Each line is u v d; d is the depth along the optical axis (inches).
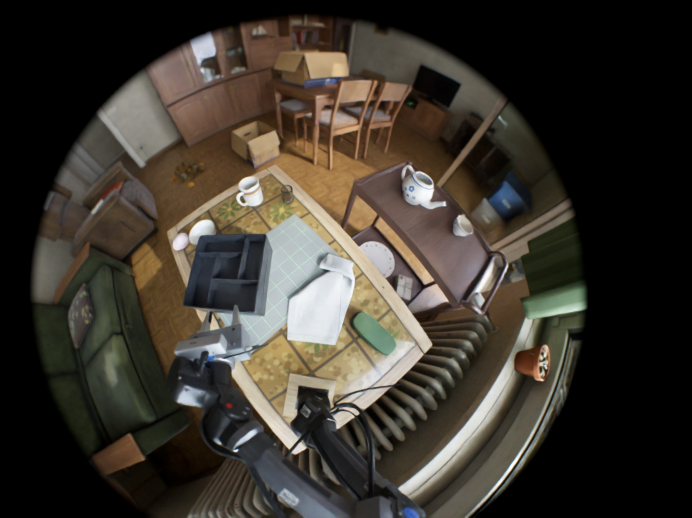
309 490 4.66
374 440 16.37
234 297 19.29
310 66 26.96
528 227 29.88
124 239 41.02
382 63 56.96
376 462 16.21
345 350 20.15
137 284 48.84
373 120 47.43
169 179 62.21
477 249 21.82
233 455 5.69
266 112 77.09
